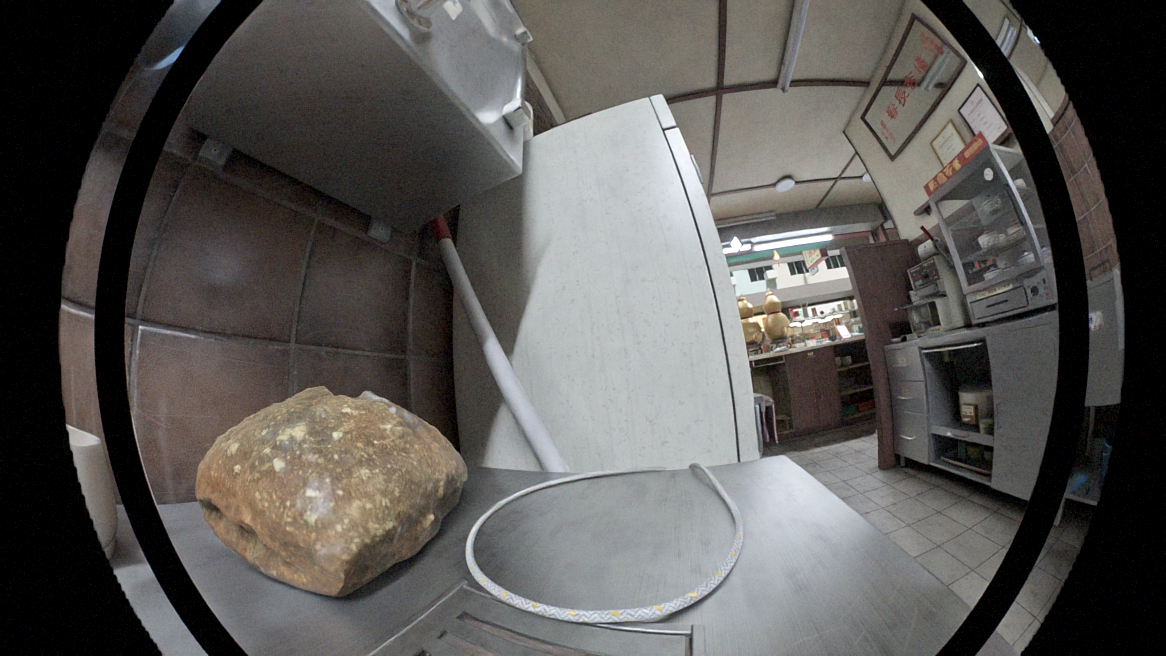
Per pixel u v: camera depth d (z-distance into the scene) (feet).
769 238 9.065
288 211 0.551
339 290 0.760
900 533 1.728
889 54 1.863
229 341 0.376
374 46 0.299
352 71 0.329
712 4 2.284
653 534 0.368
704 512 0.405
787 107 4.129
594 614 0.193
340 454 0.261
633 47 3.203
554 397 1.017
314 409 0.301
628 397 0.925
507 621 0.190
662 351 0.908
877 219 7.175
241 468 0.172
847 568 0.167
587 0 2.348
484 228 1.280
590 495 0.566
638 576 0.270
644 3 2.401
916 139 2.376
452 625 0.173
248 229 0.422
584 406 0.972
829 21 1.926
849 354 7.535
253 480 0.167
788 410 7.287
